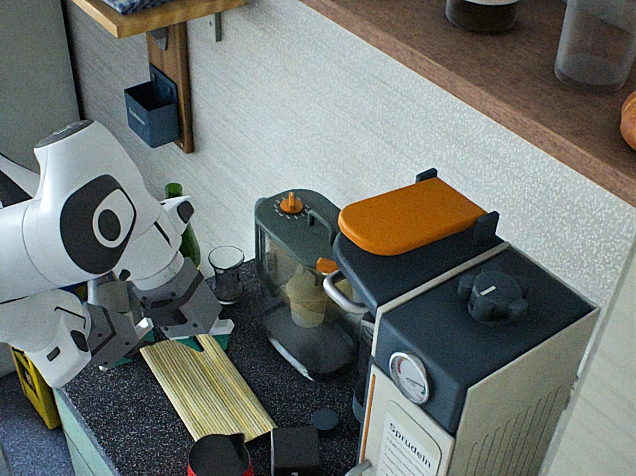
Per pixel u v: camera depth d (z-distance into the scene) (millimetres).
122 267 932
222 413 1247
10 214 841
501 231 1036
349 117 1203
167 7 1211
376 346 753
